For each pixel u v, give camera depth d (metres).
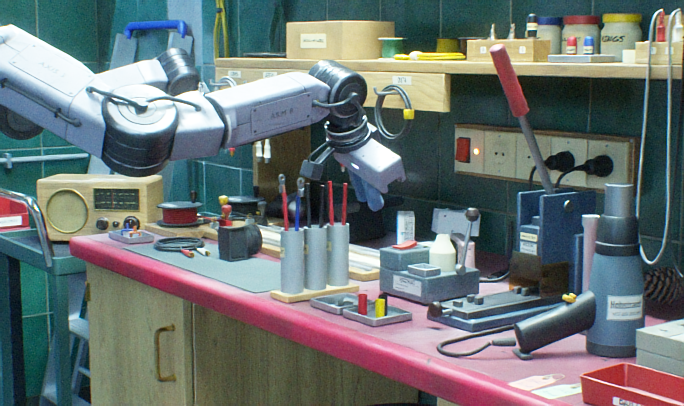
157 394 2.129
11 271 2.857
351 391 2.261
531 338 1.423
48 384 3.344
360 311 1.643
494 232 2.157
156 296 2.098
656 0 1.803
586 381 1.241
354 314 1.624
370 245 2.245
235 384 2.094
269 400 2.144
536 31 1.747
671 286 1.691
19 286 2.874
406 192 2.368
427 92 1.901
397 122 2.374
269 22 2.756
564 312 1.431
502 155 2.072
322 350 1.600
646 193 1.851
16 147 3.483
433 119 2.278
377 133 1.671
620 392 1.205
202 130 1.443
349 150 1.635
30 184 3.522
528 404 1.263
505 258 2.104
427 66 1.896
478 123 2.170
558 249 1.677
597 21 1.818
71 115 1.409
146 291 2.132
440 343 1.480
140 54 3.357
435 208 2.178
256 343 2.112
